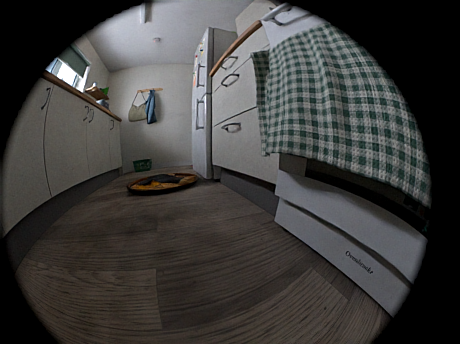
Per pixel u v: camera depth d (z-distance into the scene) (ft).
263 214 1.553
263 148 0.926
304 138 0.473
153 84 4.384
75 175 1.587
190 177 3.416
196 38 1.976
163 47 2.256
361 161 0.240
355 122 0.205
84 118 1.451
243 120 1.384
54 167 0.865
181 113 5.855
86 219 1.243
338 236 0.562
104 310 0.315
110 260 0.724
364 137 0.191
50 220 0.824
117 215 1.453
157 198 2.090
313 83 0.284
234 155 1.791
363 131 0.185
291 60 0.275
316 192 0.664
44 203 0.700
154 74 4.027
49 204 0.840
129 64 2.734
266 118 0.786
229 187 2.630
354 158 0.272
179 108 5.678
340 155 0.325
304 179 0.746
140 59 2.682
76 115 1.098
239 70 1.064
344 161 0.317
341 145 0.306
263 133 0.867
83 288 0.372
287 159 0.860
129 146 5.543
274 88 0.527
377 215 0.249
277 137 0.620
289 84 0.396
